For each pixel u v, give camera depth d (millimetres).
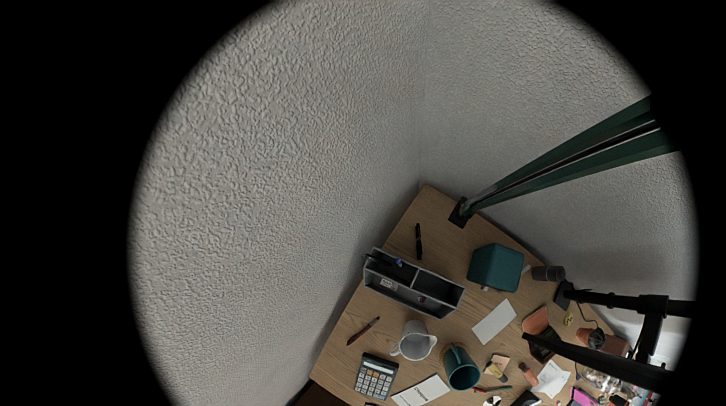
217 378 71
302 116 79
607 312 346
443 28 76
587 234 219
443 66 129
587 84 51
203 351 58
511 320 374
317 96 76
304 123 85
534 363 354
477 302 383
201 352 55
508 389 344
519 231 404
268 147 72
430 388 346
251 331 128
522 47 62
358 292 387
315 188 143
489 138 212
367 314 380
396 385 353
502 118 164
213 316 71
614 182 107
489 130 197
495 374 334
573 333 361
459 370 335
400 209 500
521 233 405
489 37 68
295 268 178
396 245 402
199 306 56
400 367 361
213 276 68
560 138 129
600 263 238
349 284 441
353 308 382
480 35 70
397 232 406
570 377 335
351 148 154
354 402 342
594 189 143
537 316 369
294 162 101
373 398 346
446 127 240
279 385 250
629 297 153
